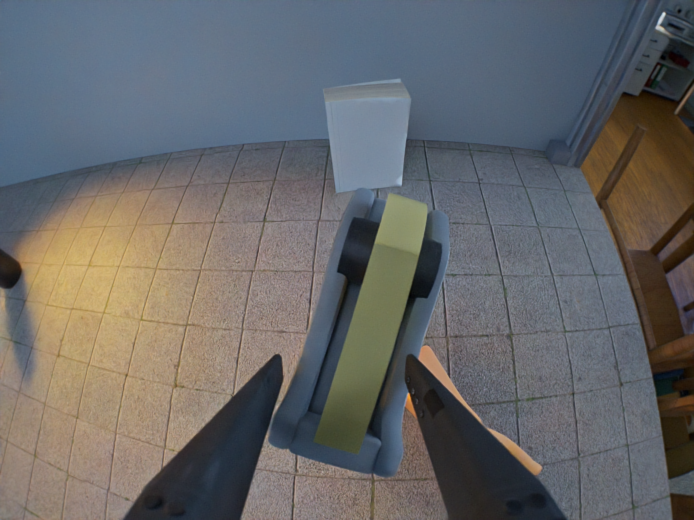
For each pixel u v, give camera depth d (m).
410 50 0.429
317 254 0.468
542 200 0.504
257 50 0.434
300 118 0.557
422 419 0.110
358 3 0.367
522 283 0.427
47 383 0.365
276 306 0.429
